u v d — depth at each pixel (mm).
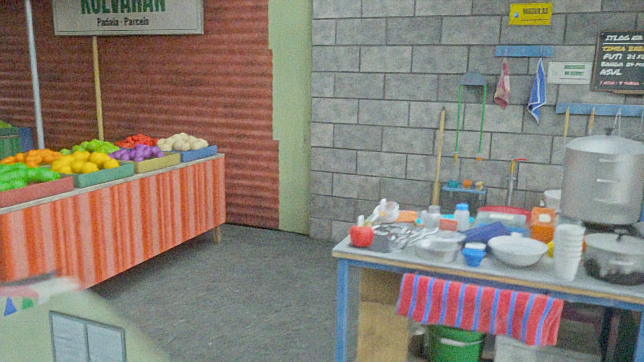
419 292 1571
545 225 1737
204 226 3862
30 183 2823
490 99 3553
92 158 2978
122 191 3019
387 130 3867
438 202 3825
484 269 1557
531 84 3440
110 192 2930
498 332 1508
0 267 2382
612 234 1587
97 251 2879
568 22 3292
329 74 3957
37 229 2501
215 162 3923
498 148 3594
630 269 1435
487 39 3490
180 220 3575
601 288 1432
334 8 3846
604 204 1658
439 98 3681
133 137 3923
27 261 2465
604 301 1449
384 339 1919
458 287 1528
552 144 3464
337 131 4019
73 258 2724
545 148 3481
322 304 3088
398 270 1665
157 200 3324
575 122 3383
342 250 1707
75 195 2705
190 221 3688
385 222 2004
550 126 3444
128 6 4574
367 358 1961
